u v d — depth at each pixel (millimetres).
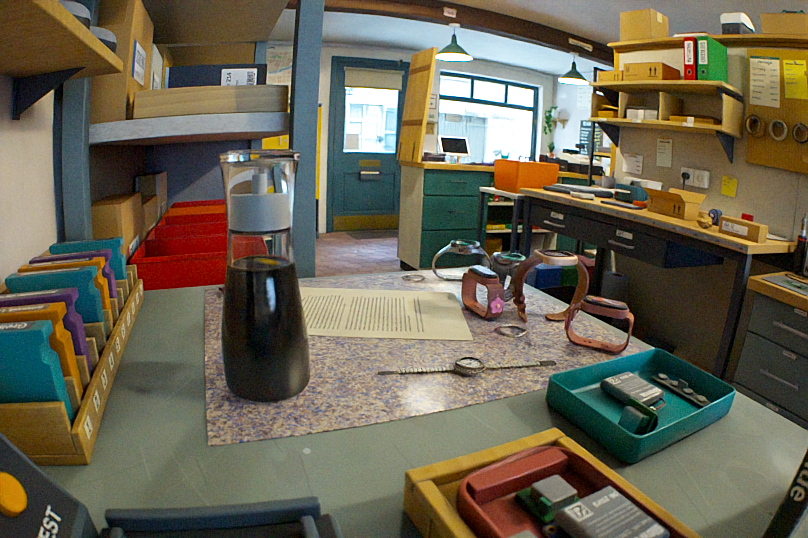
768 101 1515
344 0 3115
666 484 234
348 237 5558
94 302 322
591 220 1967
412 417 312
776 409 1138
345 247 5029
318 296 543
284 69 4994
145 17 592
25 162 392
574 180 4221
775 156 1546
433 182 3687
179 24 917
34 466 141
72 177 499
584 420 291
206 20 920
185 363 362
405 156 3825
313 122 612
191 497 215
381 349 414
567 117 6252
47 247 478
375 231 5974
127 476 220
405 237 4081
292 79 601
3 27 179
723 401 288
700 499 217
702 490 224
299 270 666
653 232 1647
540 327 479
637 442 250
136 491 210
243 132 623
